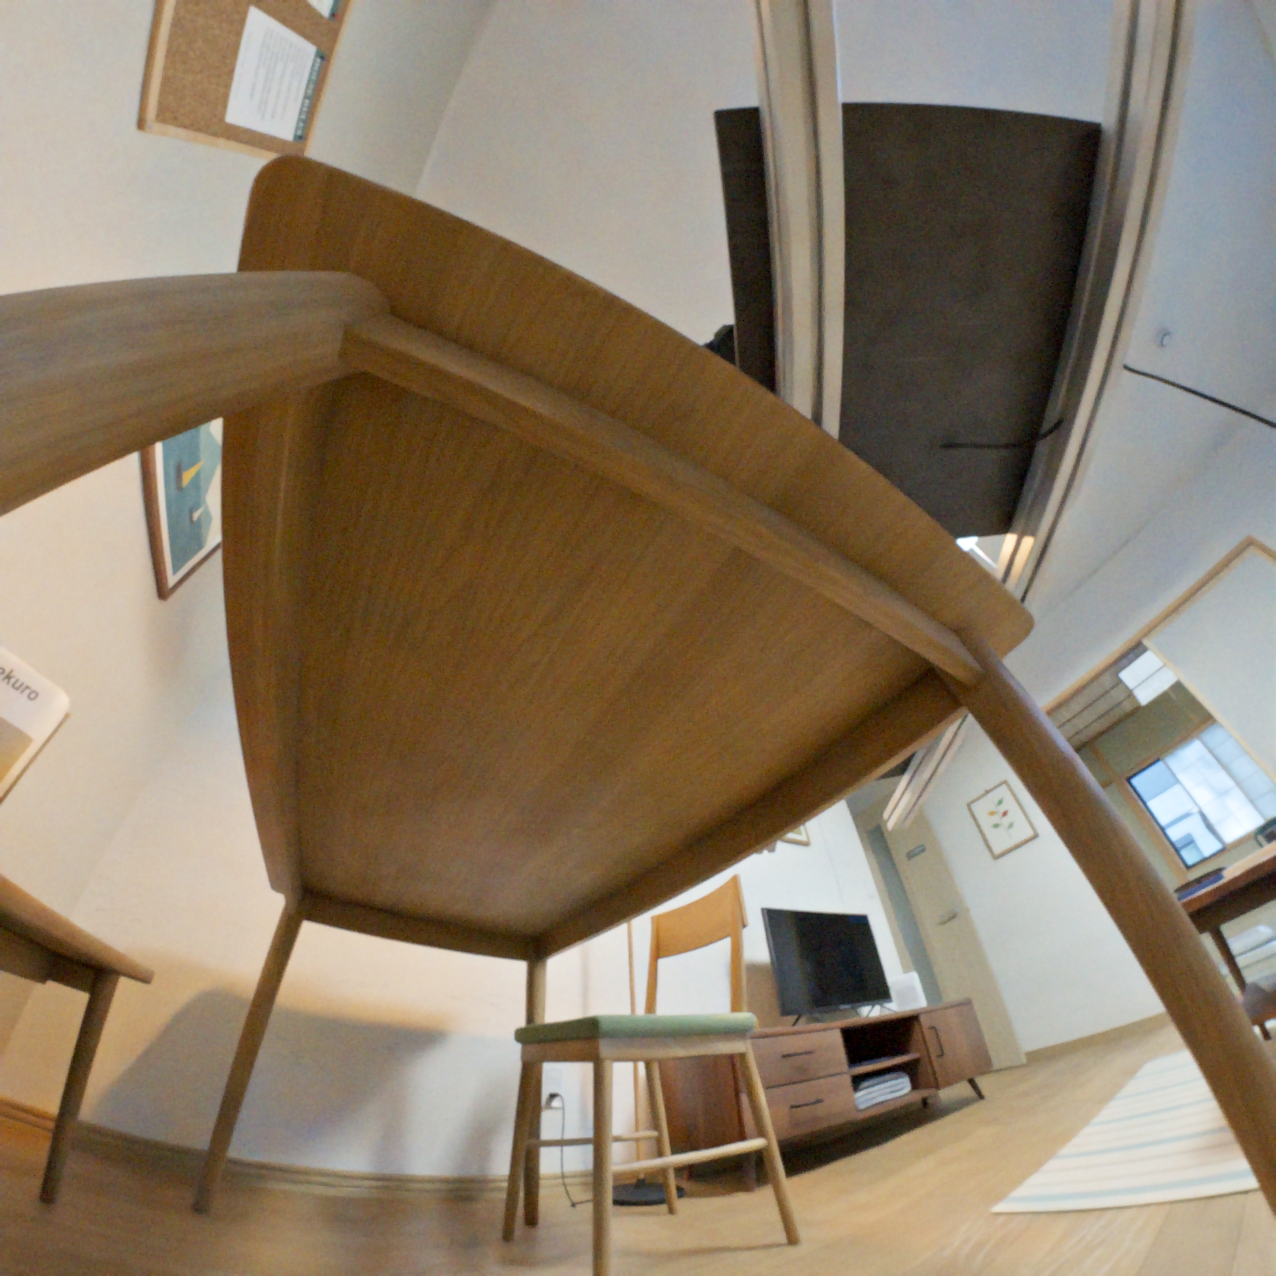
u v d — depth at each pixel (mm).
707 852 718
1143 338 1516
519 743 552
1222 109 782
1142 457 1938
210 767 1286
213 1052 829
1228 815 2643
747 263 284
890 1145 1063
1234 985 1449
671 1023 754
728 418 304
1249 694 1545
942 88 1024
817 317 282
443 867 826
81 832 847
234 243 699
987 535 437
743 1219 693
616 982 1481
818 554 326
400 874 860
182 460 861
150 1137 637
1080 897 2028
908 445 375
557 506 349
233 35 389
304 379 197
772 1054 1128
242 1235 452
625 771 598
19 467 75
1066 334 290
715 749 570
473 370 238
